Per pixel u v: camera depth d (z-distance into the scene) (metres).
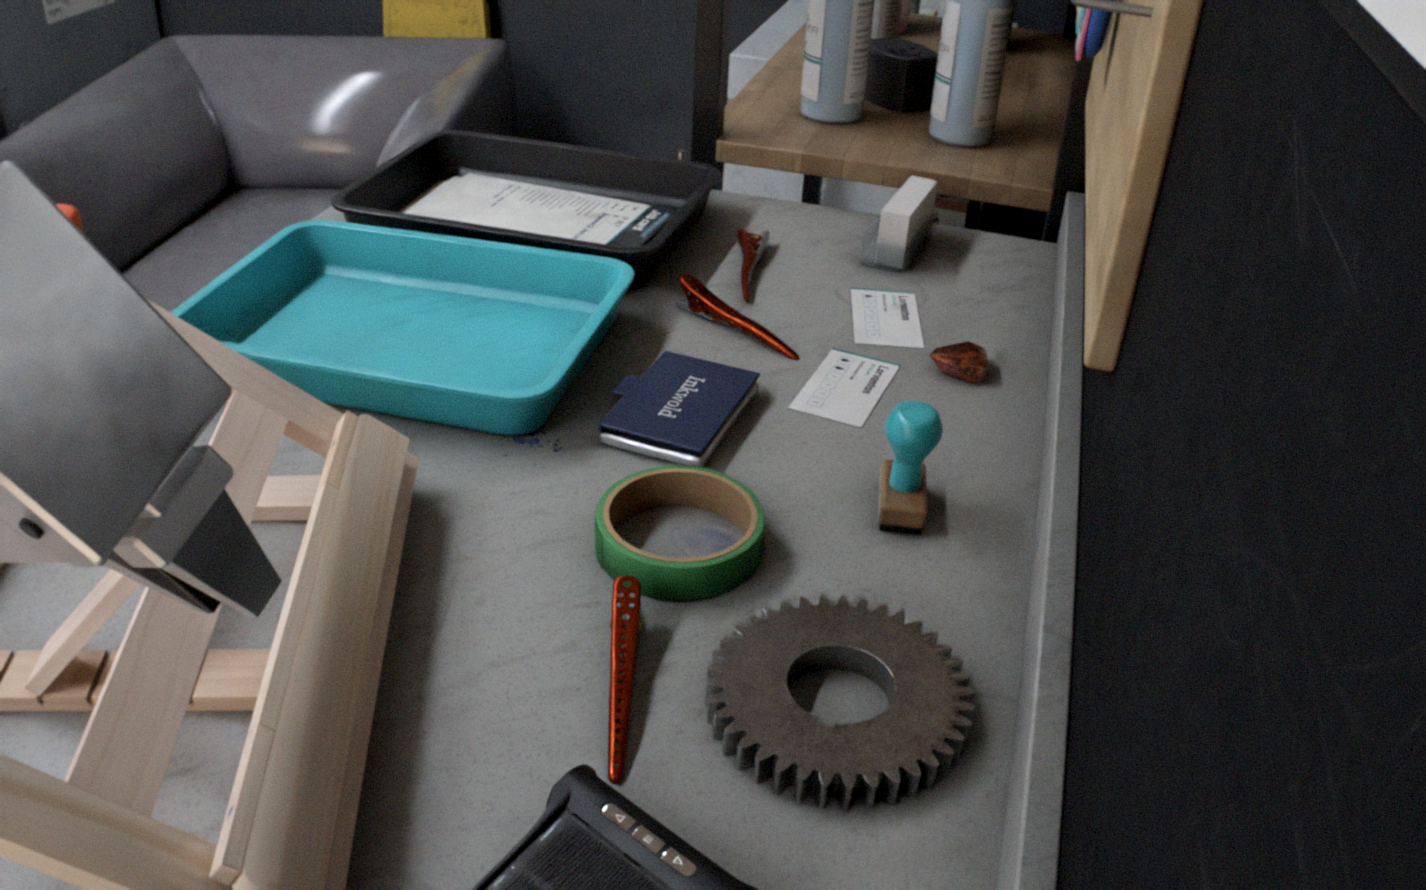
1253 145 0.318
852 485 0.691
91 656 0.529
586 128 2.328
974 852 0.474
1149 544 0.375
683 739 0.521
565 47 2.246
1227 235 0.336
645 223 0.980
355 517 0.563
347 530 0.552
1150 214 0.508
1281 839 0.187
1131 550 0.408
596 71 2.256
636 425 0.706
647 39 2.193
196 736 0.505
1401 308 0.180
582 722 0.527
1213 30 0.421
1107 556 0.465
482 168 1.069
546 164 1.049
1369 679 0.164
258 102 2.072
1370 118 0.212
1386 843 0.145
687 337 0.833
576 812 0.455
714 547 0.637
